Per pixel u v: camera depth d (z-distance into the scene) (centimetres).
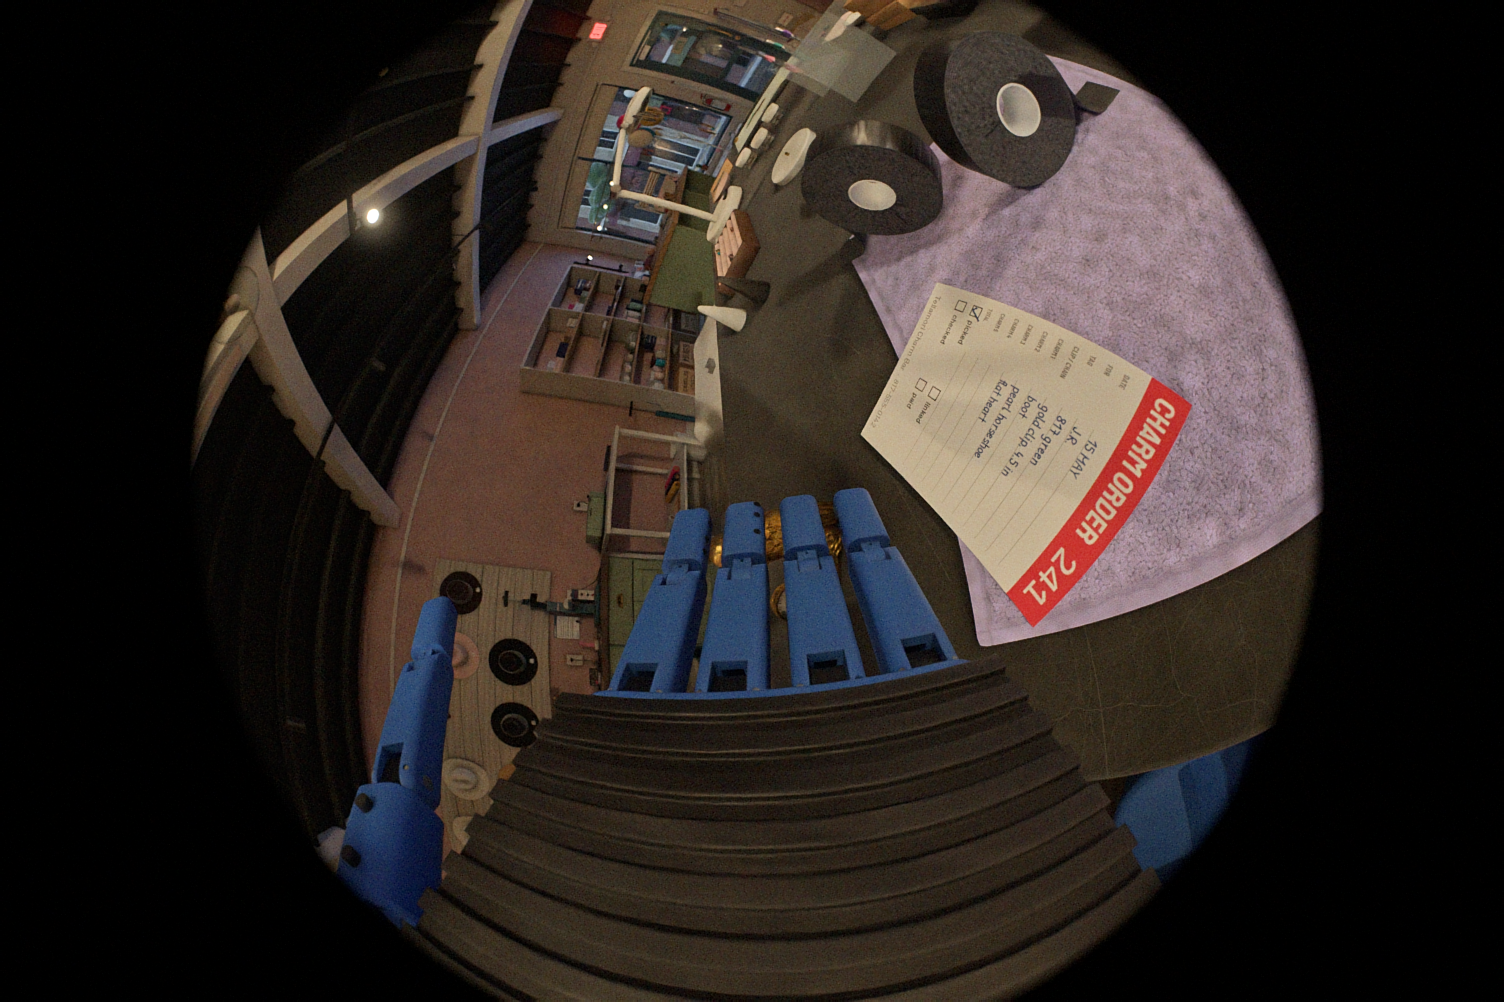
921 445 17.2
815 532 11.2
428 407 240.8
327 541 113.0
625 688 6.7
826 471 25.3
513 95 131.4
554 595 242.4
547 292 365.2
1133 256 6.3
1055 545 10.5
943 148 9.7
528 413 293.0
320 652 85.3
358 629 141.6
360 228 74.1
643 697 5.4
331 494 118.8
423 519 208.0
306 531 91.9
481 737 164.5
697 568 11.3
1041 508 11.2
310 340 71.8
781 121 42.0
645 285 213.2
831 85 27.3
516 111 157.5
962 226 14.2
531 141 232.2
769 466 33.0
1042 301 10.8
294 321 53.2
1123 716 6.4
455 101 70.3
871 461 21.3
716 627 8.1
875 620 7.6
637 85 219.1
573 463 296.1
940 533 16.2
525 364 278.6
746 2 119.7
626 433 268.9
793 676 6.6
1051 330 10.6
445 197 139.9
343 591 128.6
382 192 65.7
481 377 280.9
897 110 17.6
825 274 27.3
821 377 26.9
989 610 12.8
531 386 294.2
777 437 32.2
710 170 357.1
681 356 372.4
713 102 255.4
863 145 11.3
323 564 106.6
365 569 162.3
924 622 7.0
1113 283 7.5
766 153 46.0
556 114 213.0
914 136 11.0
